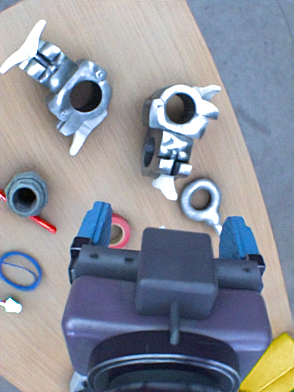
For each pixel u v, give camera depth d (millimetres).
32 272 552
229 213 648
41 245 542
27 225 520
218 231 622
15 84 423
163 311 122
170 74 500
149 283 113
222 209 638
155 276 116
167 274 117
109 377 114
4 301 538
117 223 555
